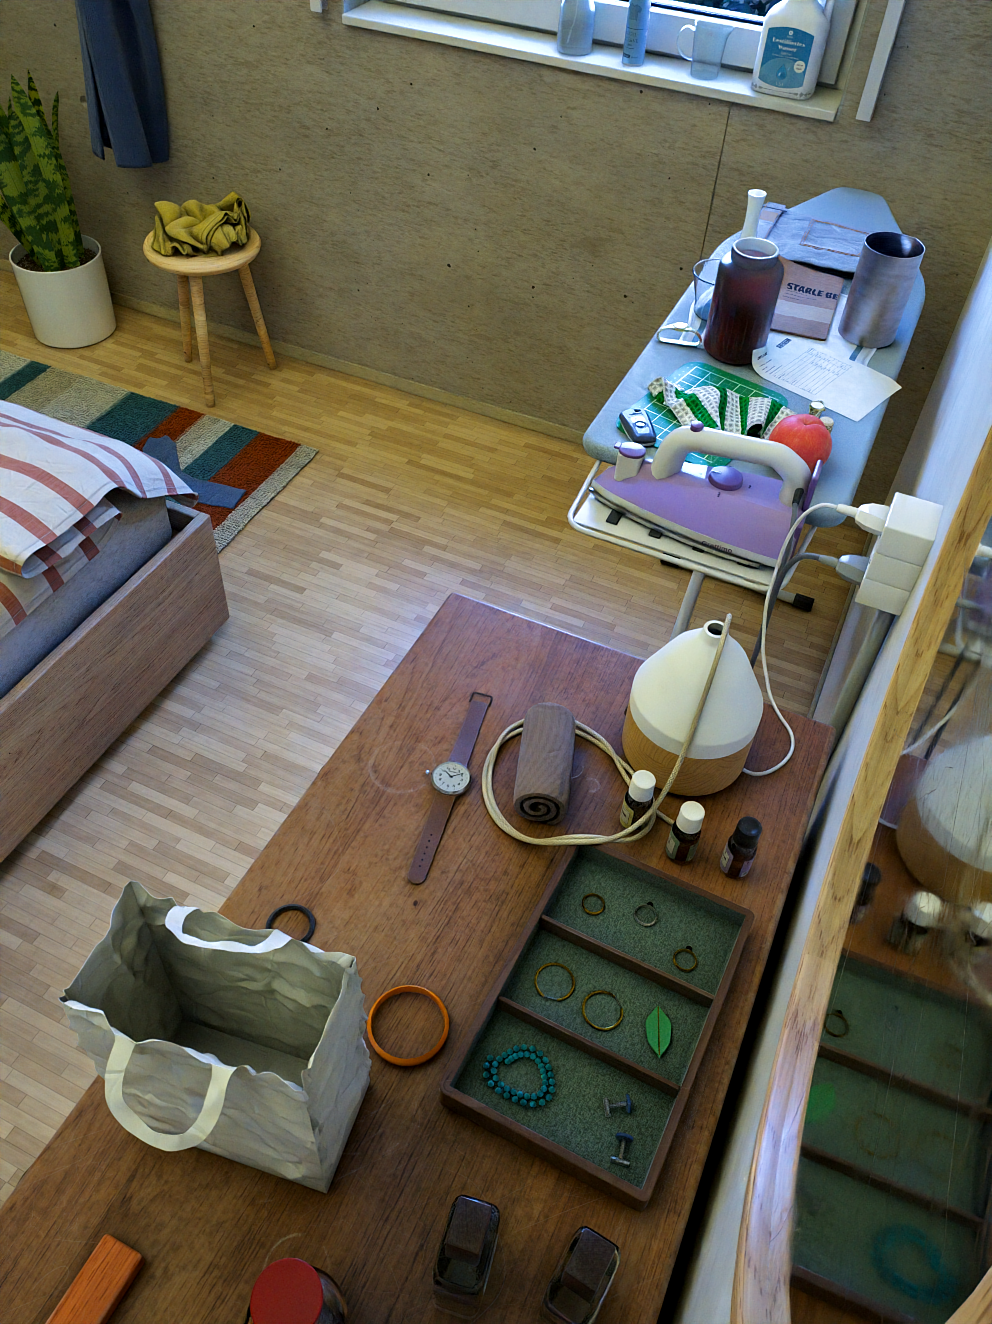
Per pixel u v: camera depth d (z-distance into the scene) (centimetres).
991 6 191.1
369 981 86.9
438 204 265.4
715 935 90.5
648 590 254.0
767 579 131.9
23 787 187.6
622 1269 73.0
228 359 317.4
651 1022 84.3
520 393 292.8
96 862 195.8
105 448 193.6
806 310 173.7
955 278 224.2
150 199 304.1
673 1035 84.2
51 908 188.9
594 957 88.6
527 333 279.0
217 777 210.4
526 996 85.9
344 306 299.3
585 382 281.3
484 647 113.9
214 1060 62.7
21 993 177.8
